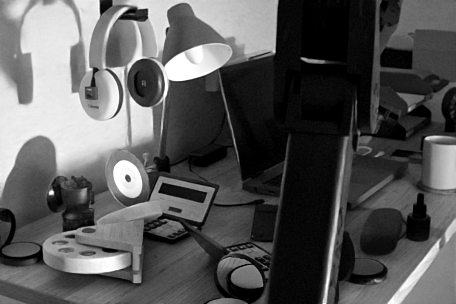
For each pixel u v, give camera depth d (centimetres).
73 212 125.2
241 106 155.6
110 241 110.7
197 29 135.6
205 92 186.1
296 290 62.0
